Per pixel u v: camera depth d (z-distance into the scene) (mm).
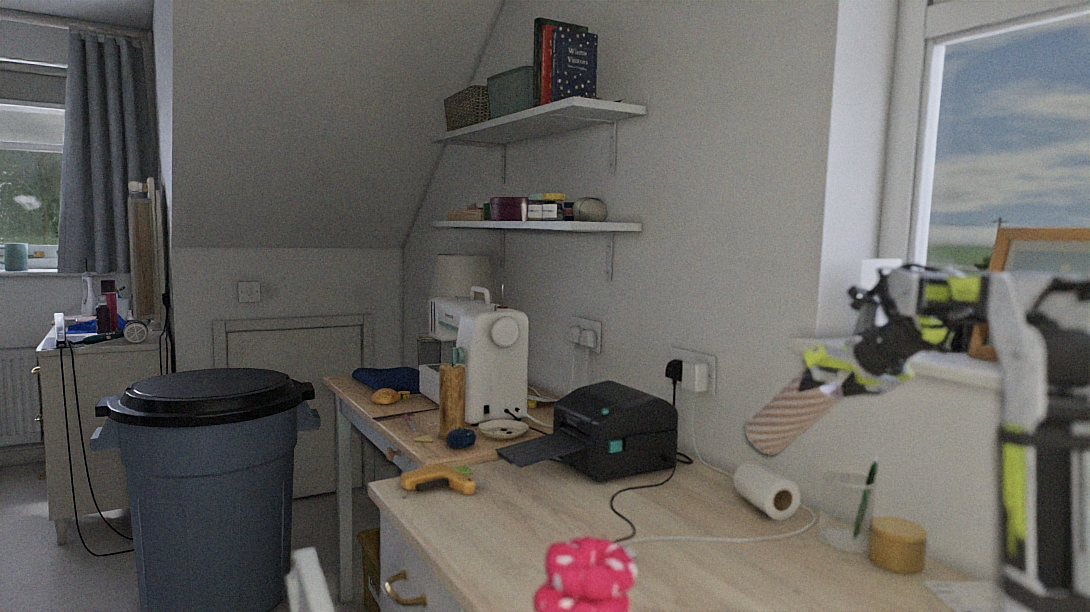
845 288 1292
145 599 2090
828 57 1219
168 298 2826
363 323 3147
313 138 2490
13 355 3357
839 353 958
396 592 1277
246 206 2670
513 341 1675
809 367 960
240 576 2101
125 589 2326
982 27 1162
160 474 1973
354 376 2169
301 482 3095
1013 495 640
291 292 2980
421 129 2619
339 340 3112
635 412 1379
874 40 1256
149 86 3606
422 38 2279
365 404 1885
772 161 1334
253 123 2352
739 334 1425
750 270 1393
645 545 1099
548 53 1691
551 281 2067
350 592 2273
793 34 1281
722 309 1464
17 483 3235
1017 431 630
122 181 3428
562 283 2013
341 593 2257
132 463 2003
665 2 1580
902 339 915
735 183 1418
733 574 1012
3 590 2311
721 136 1446
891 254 1307
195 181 2486
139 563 2085
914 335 884
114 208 3426
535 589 958
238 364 2905
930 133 1283
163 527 2018
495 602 923
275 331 2966
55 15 3370
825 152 1232
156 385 2134
